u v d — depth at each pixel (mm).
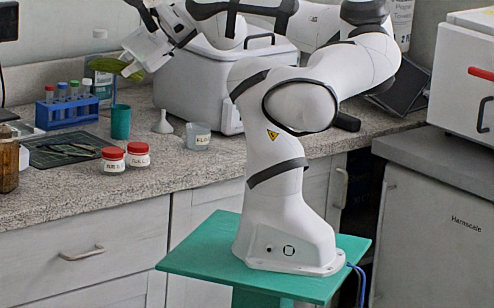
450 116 3552
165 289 3329
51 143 3267
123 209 3169
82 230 3107
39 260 3051
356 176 4136
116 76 3428
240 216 3063
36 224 3016
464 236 3450
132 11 3793
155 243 3266
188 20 3281
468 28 3504
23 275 3035
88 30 3715
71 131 3439
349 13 2962
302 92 2685
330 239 2837
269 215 2807
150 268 3289
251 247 2820
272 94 2724
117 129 3397
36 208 2966
